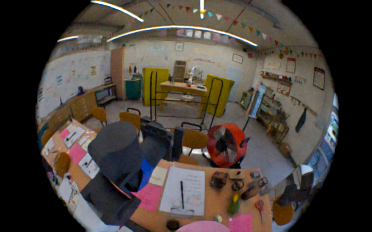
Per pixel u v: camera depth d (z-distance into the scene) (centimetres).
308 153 77.0
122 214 5.4
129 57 454.1
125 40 388.7
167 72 288.5
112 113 232.8
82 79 150.6
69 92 110.1
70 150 33.7
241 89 481.0
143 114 255.8
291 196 9.0
